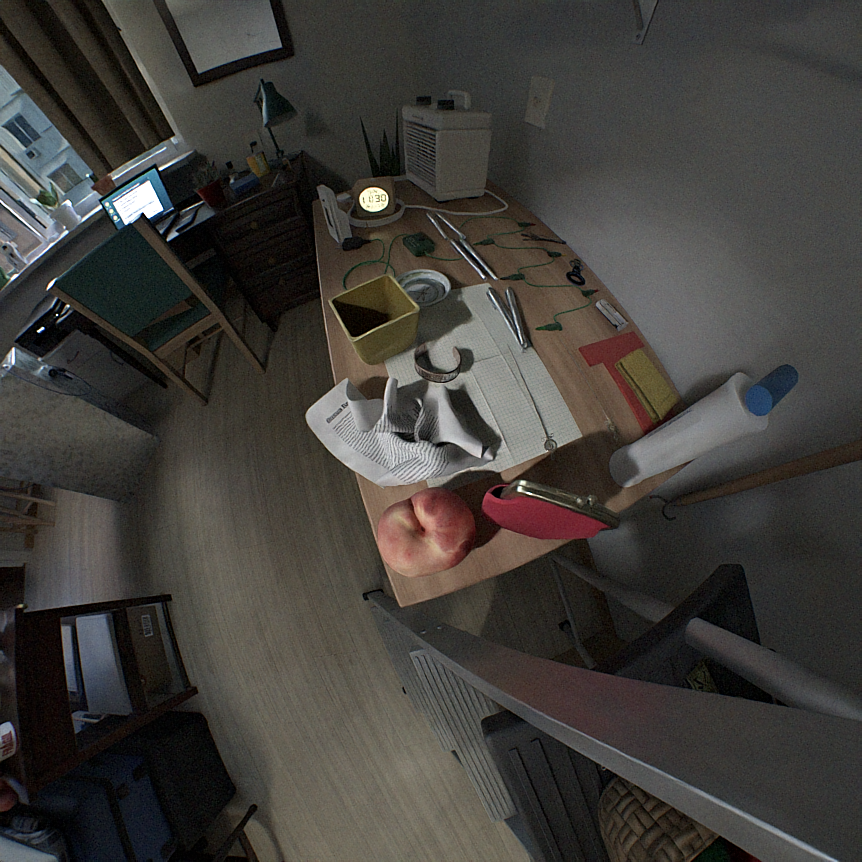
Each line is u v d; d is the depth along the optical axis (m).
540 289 0.449
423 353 0.392
